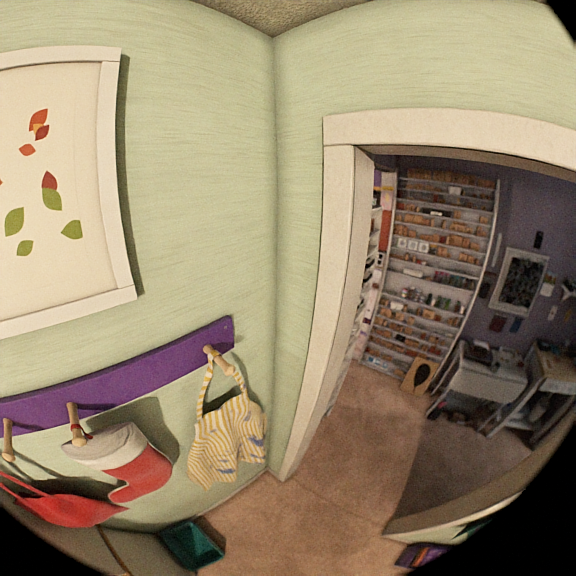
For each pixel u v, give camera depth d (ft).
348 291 1.352
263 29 1.100
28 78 0.367
